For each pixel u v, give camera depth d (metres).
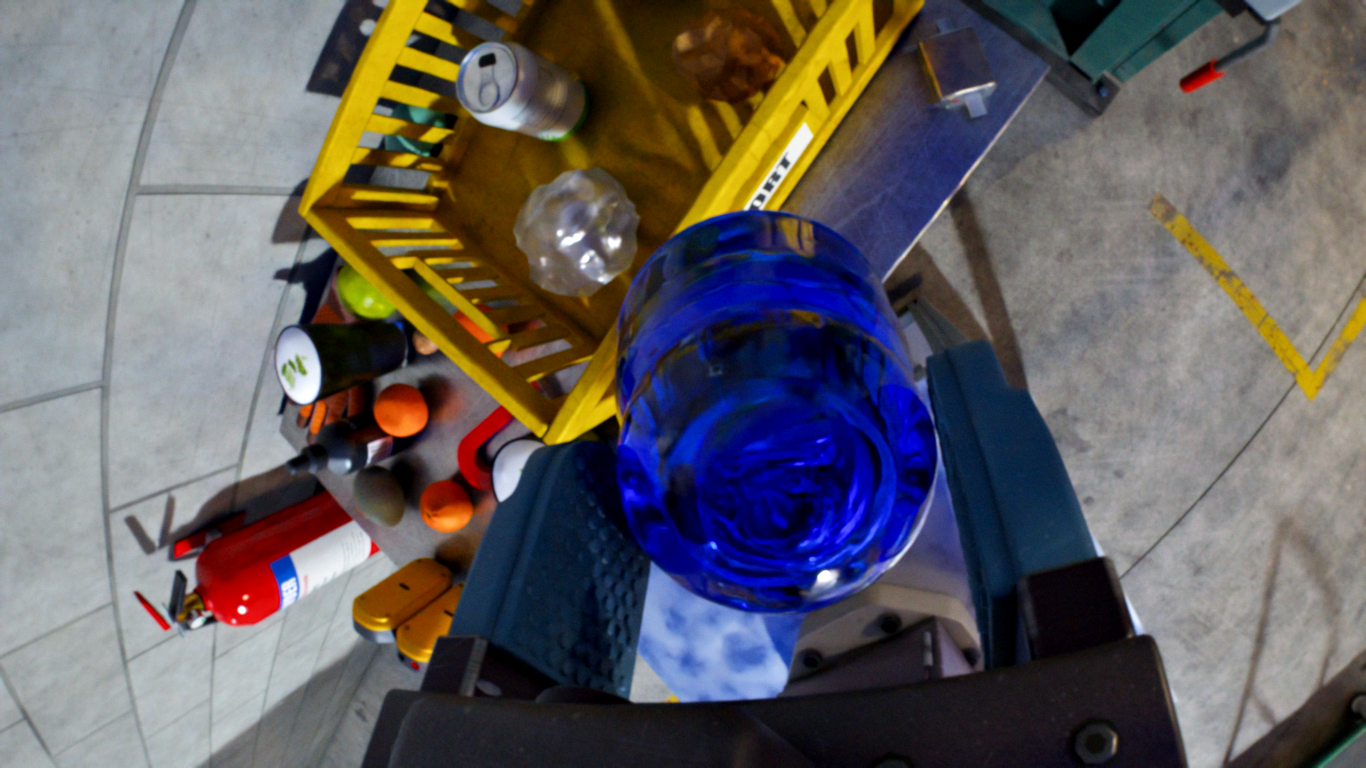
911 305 1.167
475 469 0.593
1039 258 1.126
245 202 0.479
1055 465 0.064
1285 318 0.936
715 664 0.690
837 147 0.434
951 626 0.538
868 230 0.440
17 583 0.398
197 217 0.437
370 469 0.620
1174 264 1.022
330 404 0.647
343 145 0.396
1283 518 0.999
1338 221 0.834
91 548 0.508
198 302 0.498
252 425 0.699
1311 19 0.744
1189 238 0.997
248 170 0.457
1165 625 1.151
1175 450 1.088
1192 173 0.966
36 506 0.399
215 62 0.352
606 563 0.112
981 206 1.146
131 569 0.600
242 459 0.720
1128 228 1.045
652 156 0.469
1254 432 1.007
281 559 0.740
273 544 0.742
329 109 0.494
